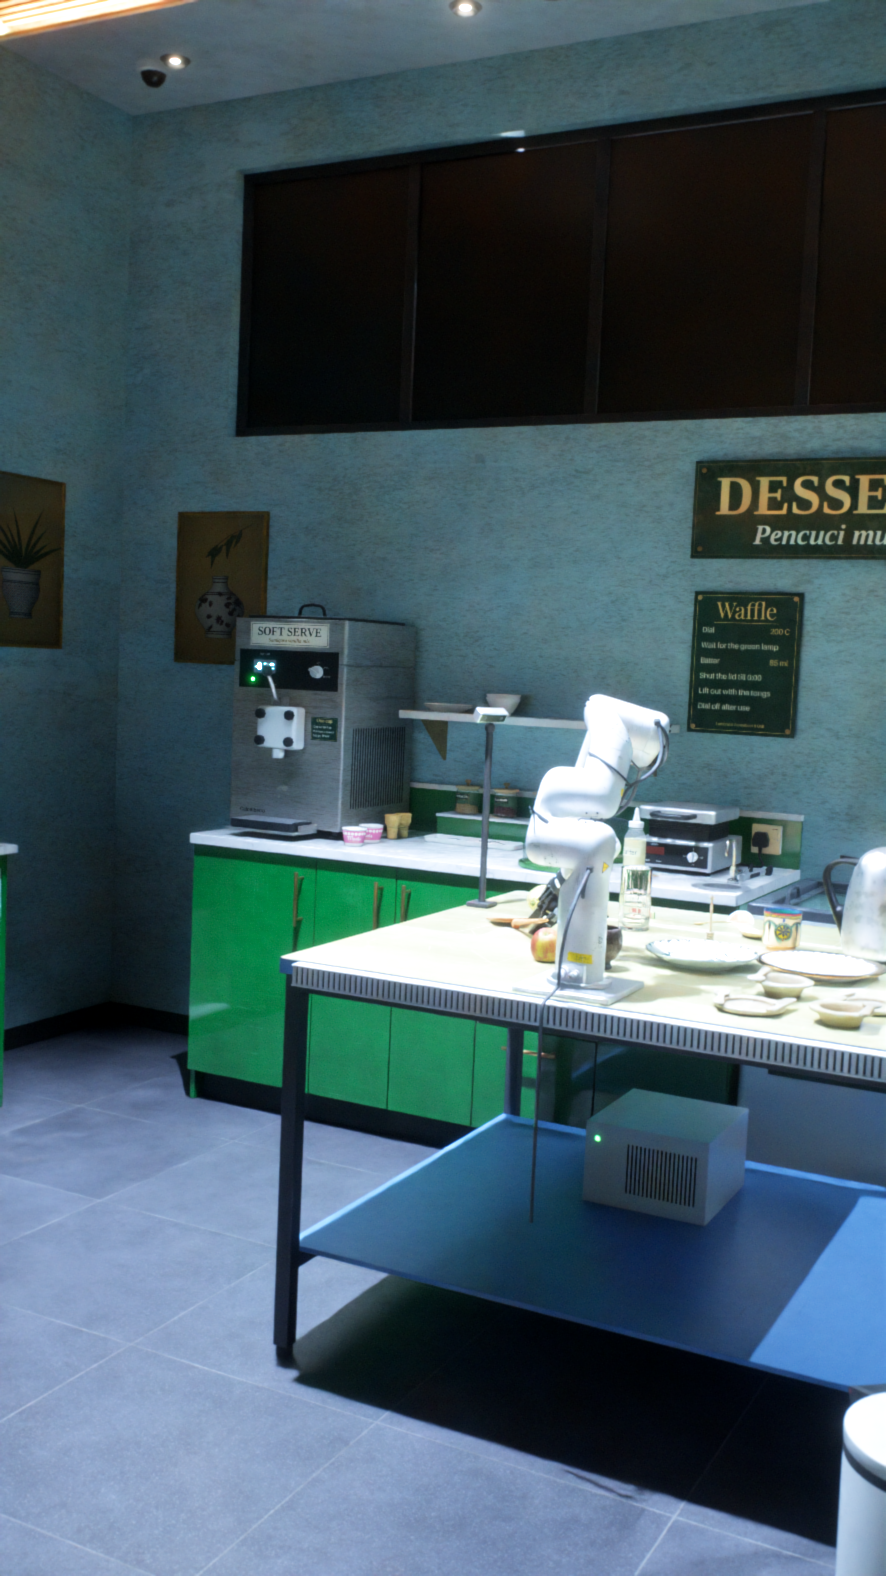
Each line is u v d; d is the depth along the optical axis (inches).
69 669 215.55
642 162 185.46
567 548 190.17
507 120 190.72
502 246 194.88
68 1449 106.36
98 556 219.15
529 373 194.11
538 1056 106.48
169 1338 124.27
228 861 185.71
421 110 196.32
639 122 184.67
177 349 216.77
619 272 187.65
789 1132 154.41
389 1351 123.70
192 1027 189.77
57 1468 103.84
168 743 221.52
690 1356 125.24
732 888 161.68
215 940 187.32
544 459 190.96
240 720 191.33
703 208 182.21
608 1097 163.63
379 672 191.07
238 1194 158.19
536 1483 104.66
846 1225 132.26
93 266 213.35
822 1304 115.25
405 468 200.40
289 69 198.44
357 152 201.12
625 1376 121.16
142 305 219.26
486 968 118.46
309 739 186.60
